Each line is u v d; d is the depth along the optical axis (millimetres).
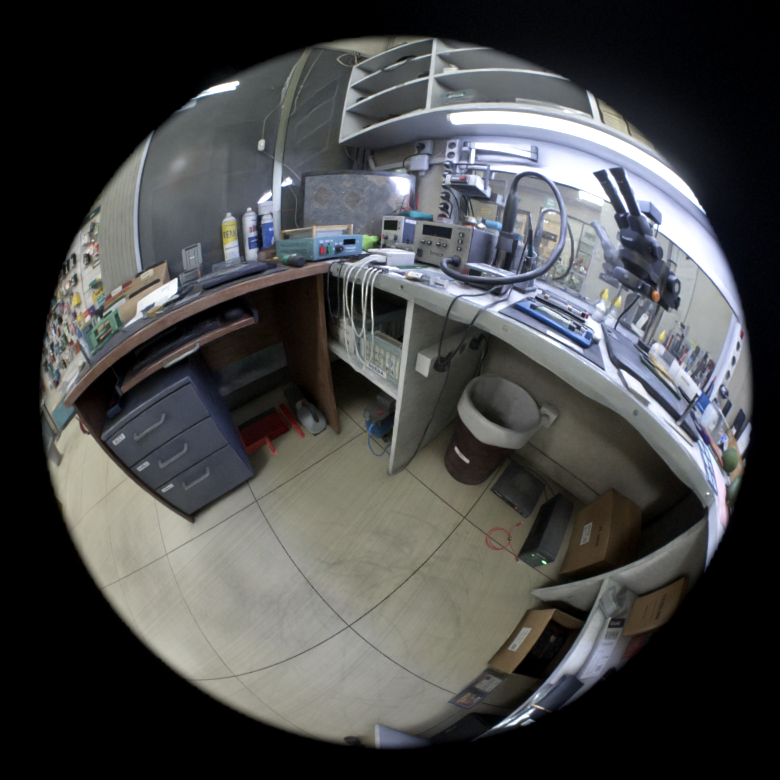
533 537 609
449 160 496
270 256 682
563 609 367
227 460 606
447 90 199
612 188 135
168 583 274
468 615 454
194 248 478
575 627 259
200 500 555
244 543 566
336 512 739
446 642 376
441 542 679
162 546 388
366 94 331
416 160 585
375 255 471
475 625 419
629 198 109
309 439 977
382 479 868
